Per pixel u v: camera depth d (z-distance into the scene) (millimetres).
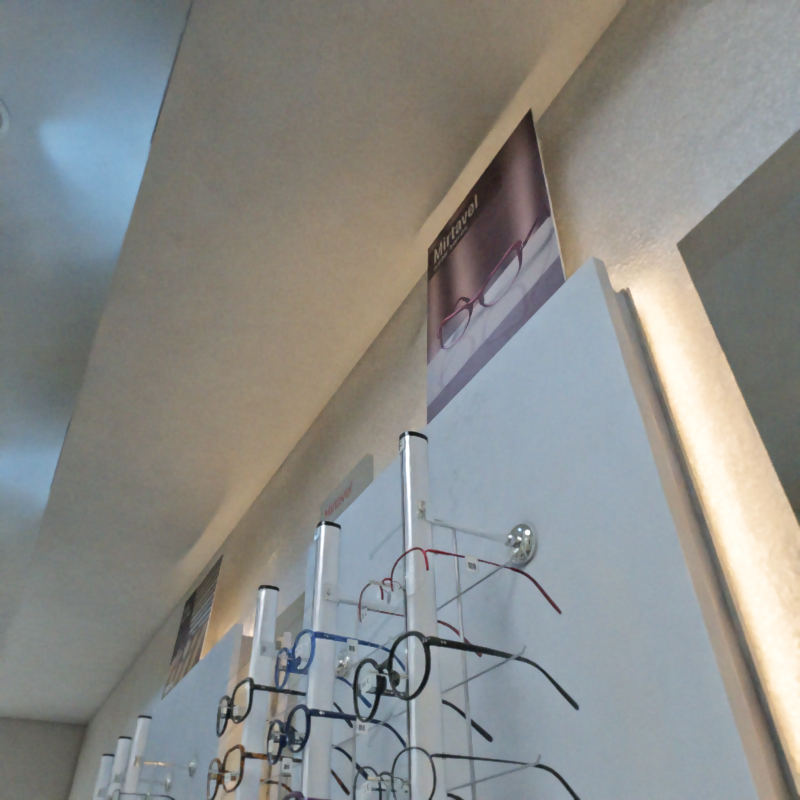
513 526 730
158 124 1165
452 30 1053
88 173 1542
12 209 1613
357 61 1087
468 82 1117
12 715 4035
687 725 478
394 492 1024
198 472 2015
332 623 776
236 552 2152
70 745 4139
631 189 873
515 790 609
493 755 649
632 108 926
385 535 1007
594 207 936
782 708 512
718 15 822
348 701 953
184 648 2054
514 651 668
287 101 1137
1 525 2801
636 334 736
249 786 835
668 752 485
